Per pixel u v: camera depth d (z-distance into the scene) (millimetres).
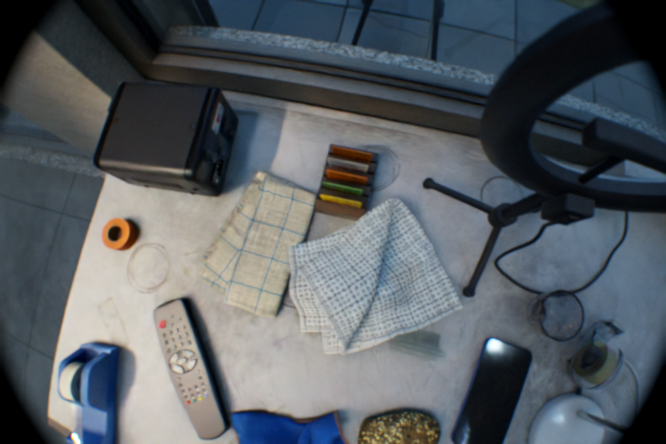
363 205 433
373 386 413
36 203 1254
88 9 347
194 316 438
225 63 453
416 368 415
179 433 408
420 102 430
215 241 452
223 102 408
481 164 465
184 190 432
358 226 422
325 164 473
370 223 421
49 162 1283
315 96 466
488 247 390
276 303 423
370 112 476
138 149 374
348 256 414
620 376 398
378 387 413
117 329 437
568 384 401
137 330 436
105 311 443
